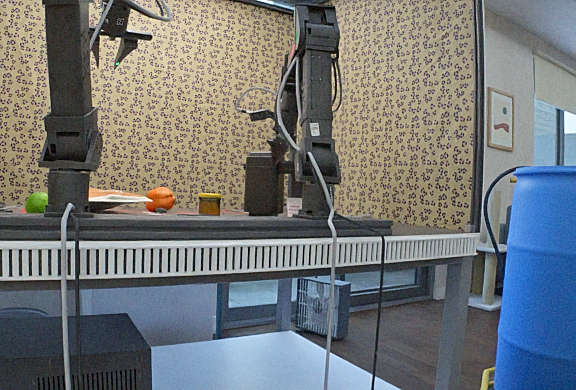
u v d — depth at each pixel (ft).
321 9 3.028
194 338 5.469
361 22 4.631
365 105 4.566
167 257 1.986
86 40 1.875
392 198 4.190
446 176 3.625
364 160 4.565
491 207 9.831
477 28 3.260
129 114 4.719
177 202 5.042
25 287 1.784
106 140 4.606
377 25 4.405
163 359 4.418
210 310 5.572
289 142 2.931
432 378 5.884
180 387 3.790
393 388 3.939
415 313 9.395
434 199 3.735
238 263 2.166
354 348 7.143
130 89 4.709
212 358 4.555
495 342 7.373
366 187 4.526
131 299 5.044
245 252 2.183
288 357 4.702
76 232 1.700
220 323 5.787
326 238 2.553
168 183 4.979
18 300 6.018
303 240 2.457
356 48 4.705
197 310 5.480
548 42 13.522
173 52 4.934
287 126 3.826
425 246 2.840
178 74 4.979
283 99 3.775
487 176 11.718
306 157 2.816
